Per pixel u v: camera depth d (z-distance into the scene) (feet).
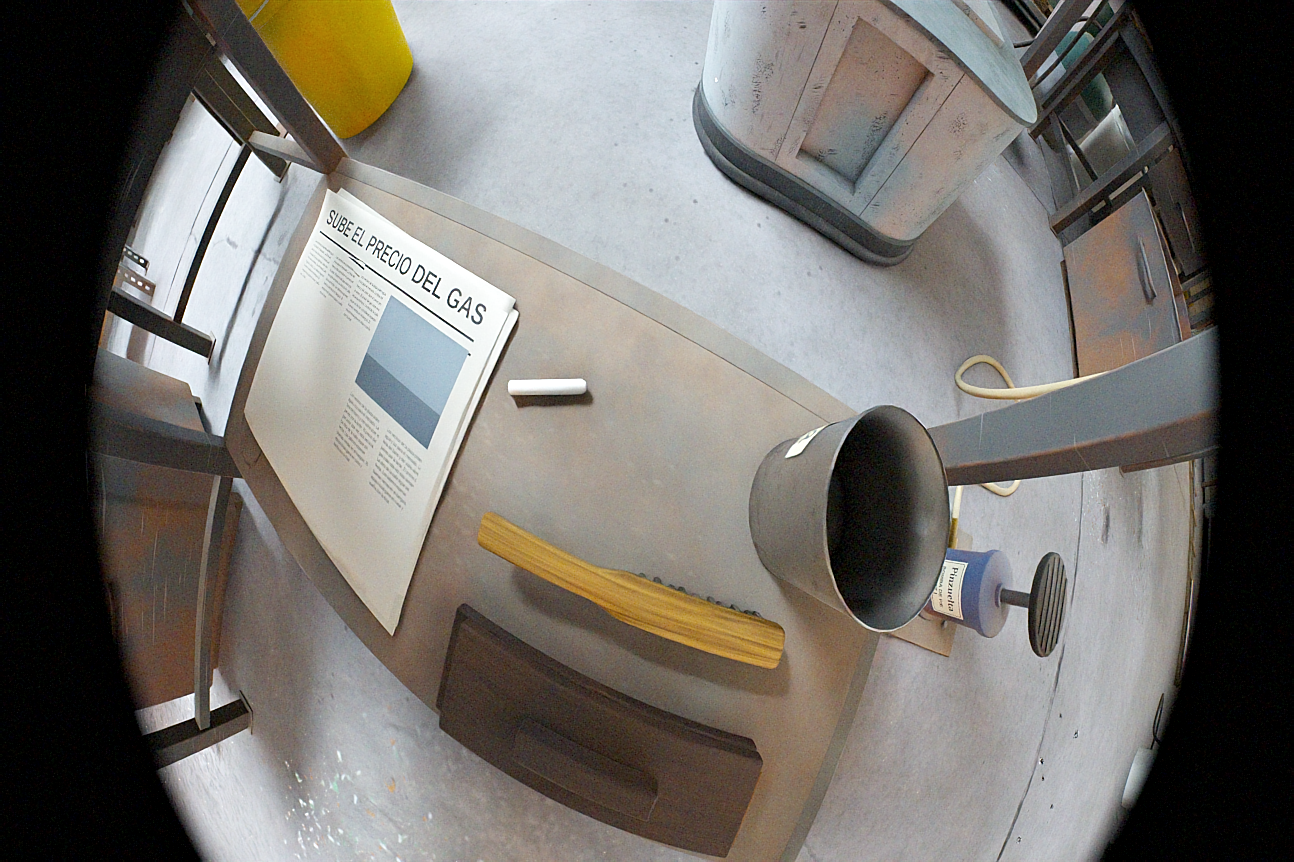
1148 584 1.314
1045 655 0.609
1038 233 1.842
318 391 0.914
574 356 0.993
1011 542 1.368
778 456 0.858
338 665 1.118
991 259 1.700
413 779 1.059
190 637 0.723
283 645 1.088
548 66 1.733
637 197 1.575
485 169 1.581
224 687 0.945
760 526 0.845
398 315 0.966
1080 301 1.522
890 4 0.656
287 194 1.550
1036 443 0.475
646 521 0.925
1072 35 1.311
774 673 0.865
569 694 0.740
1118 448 0.281
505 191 1.558
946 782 1.123
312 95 1.234
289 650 1.089
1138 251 0.902
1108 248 1.207
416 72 1.734
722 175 1.625
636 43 1.794
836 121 1.150
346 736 1.053
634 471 0.947
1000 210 1.811
